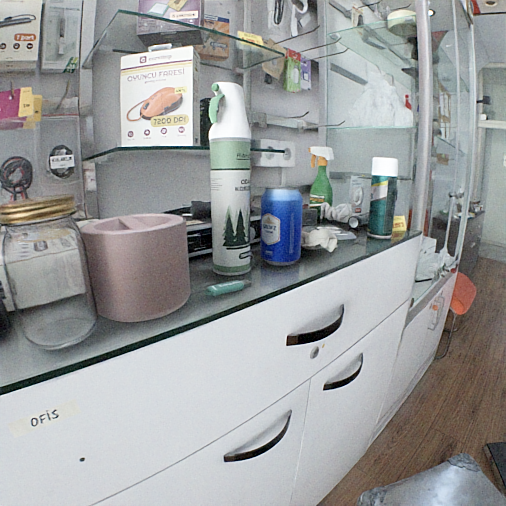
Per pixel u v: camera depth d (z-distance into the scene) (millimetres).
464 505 531
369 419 912
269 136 877
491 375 1462
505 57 2743
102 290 278
